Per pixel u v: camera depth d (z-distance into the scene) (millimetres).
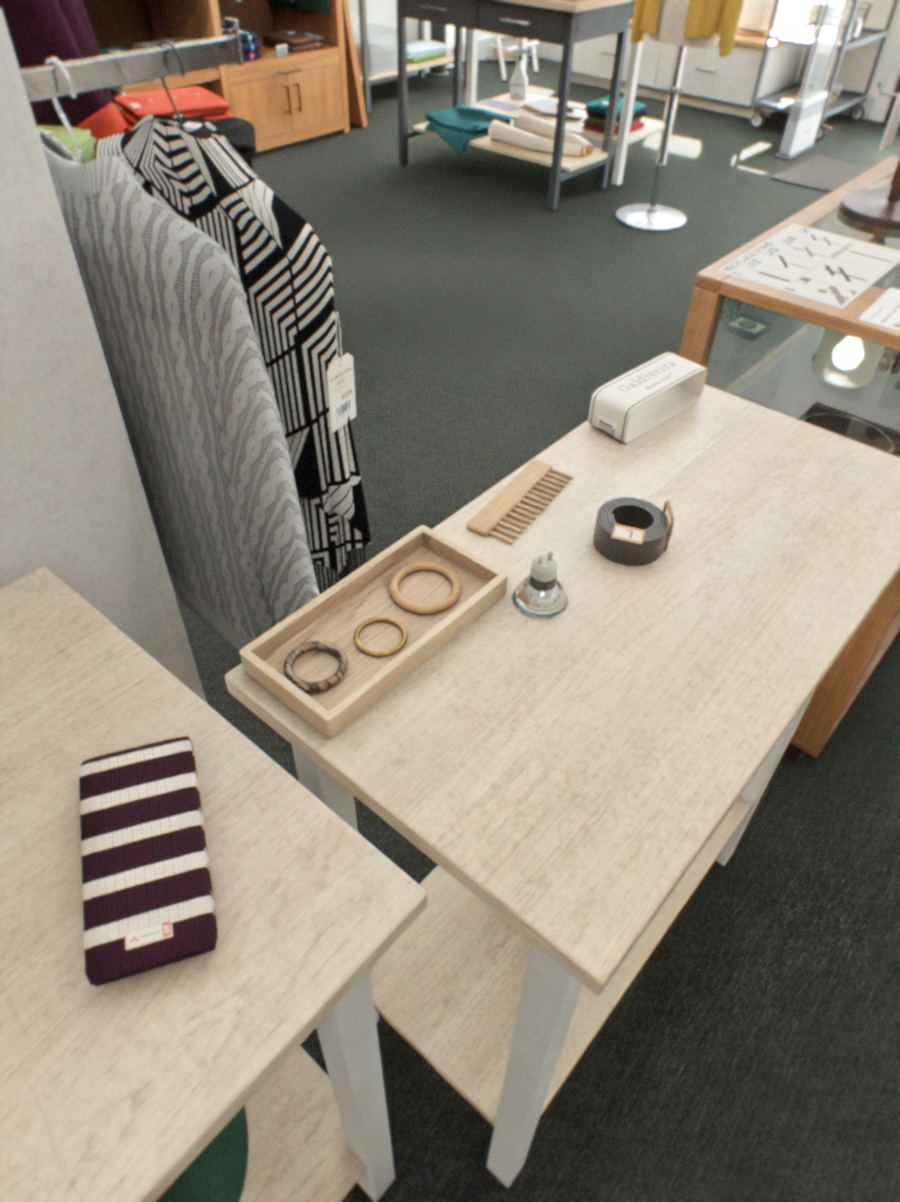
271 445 898
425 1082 1316
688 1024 1386
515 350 3147
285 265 912
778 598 846
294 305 939
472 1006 1195
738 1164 1242
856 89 5694
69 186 863
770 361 1811
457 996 1205
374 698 731
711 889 1563
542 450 2648
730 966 1458
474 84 4903
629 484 988
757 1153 1253
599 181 4516
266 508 943
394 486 2492
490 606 827
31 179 744
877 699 1911
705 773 688
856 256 1395
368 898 604
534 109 4874
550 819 654
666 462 1024
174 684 750
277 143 4936
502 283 3602
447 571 847
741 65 5525
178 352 870
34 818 648
